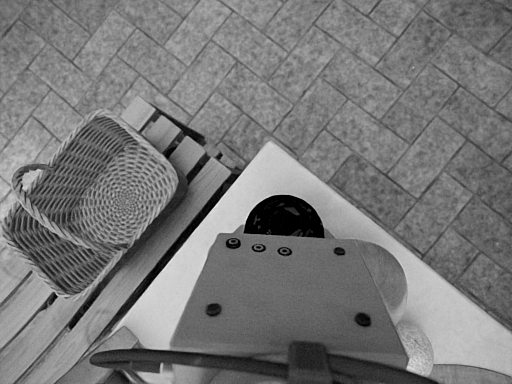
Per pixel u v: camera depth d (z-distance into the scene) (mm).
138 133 608
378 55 1167
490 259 1102
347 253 160
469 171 1118
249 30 1223
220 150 1219
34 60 1321
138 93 1263
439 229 1123
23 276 762
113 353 111
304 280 137
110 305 735
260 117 1207
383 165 1151
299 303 123
